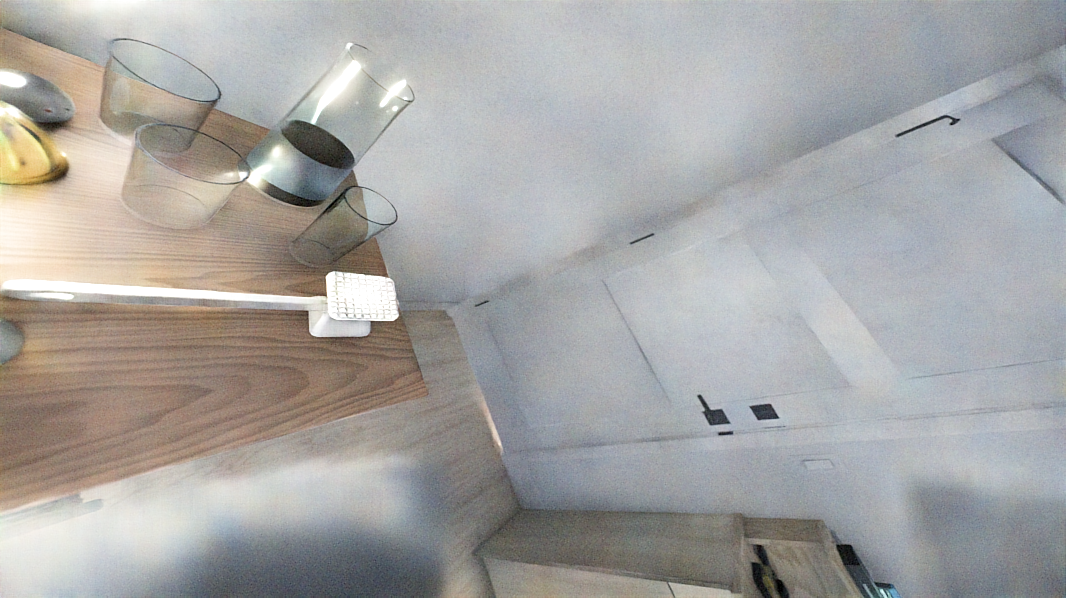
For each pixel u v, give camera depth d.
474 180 0.715
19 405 0.201
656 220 1.249
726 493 1.119
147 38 0.333
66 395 0.216
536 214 0.959
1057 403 0.768
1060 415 0.757
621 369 1.323
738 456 1.103
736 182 1.101
